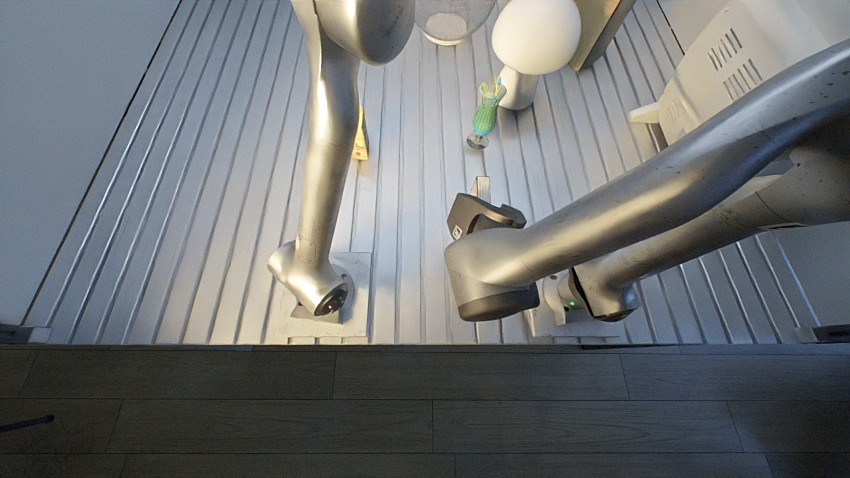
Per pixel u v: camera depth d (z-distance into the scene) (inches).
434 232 23.88
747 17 18.79
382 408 45.52
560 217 7.51
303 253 14.87
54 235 22.21
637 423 45.78
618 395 47.19
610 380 47.99
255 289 21.71
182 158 25.86
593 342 21.00
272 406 45.19
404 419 45.05
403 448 43.64
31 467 41.50
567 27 21.49
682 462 44.01
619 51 33.18
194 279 21.86
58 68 22.37
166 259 22.37
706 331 21.53
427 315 21.37
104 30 25.69
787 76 5.08
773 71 17.37
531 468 43.18
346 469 42.48
